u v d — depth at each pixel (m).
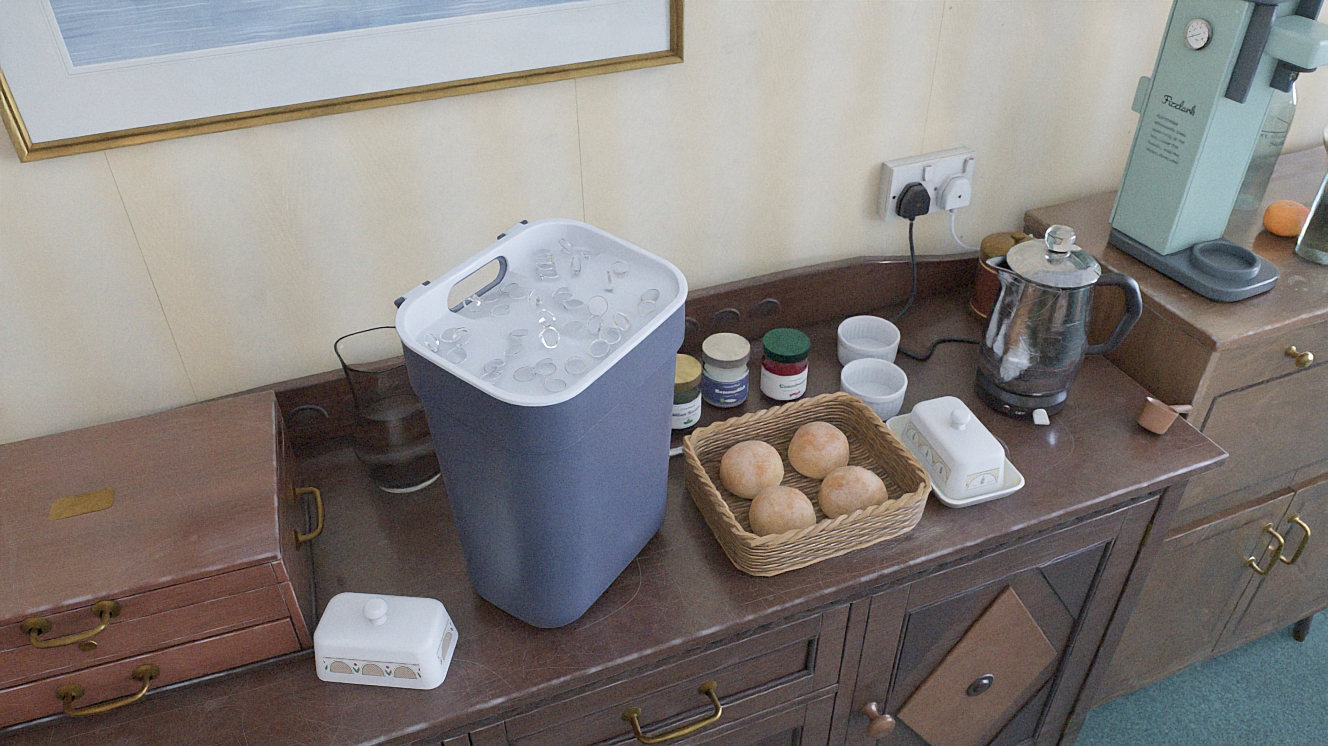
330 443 1.277
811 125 1.343
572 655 1.003
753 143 1.324
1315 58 1.142
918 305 1.531
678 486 1.205
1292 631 2.128
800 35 1.258
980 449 1.160
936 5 1.309
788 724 1.253
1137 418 1.272
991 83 1.419
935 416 1.211
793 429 1.255
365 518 1.165
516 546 0.930
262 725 0.939
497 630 1.030
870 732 1.276
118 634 0.906
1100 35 1.445
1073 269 1.184
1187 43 1.253
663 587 1.075
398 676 0.964
